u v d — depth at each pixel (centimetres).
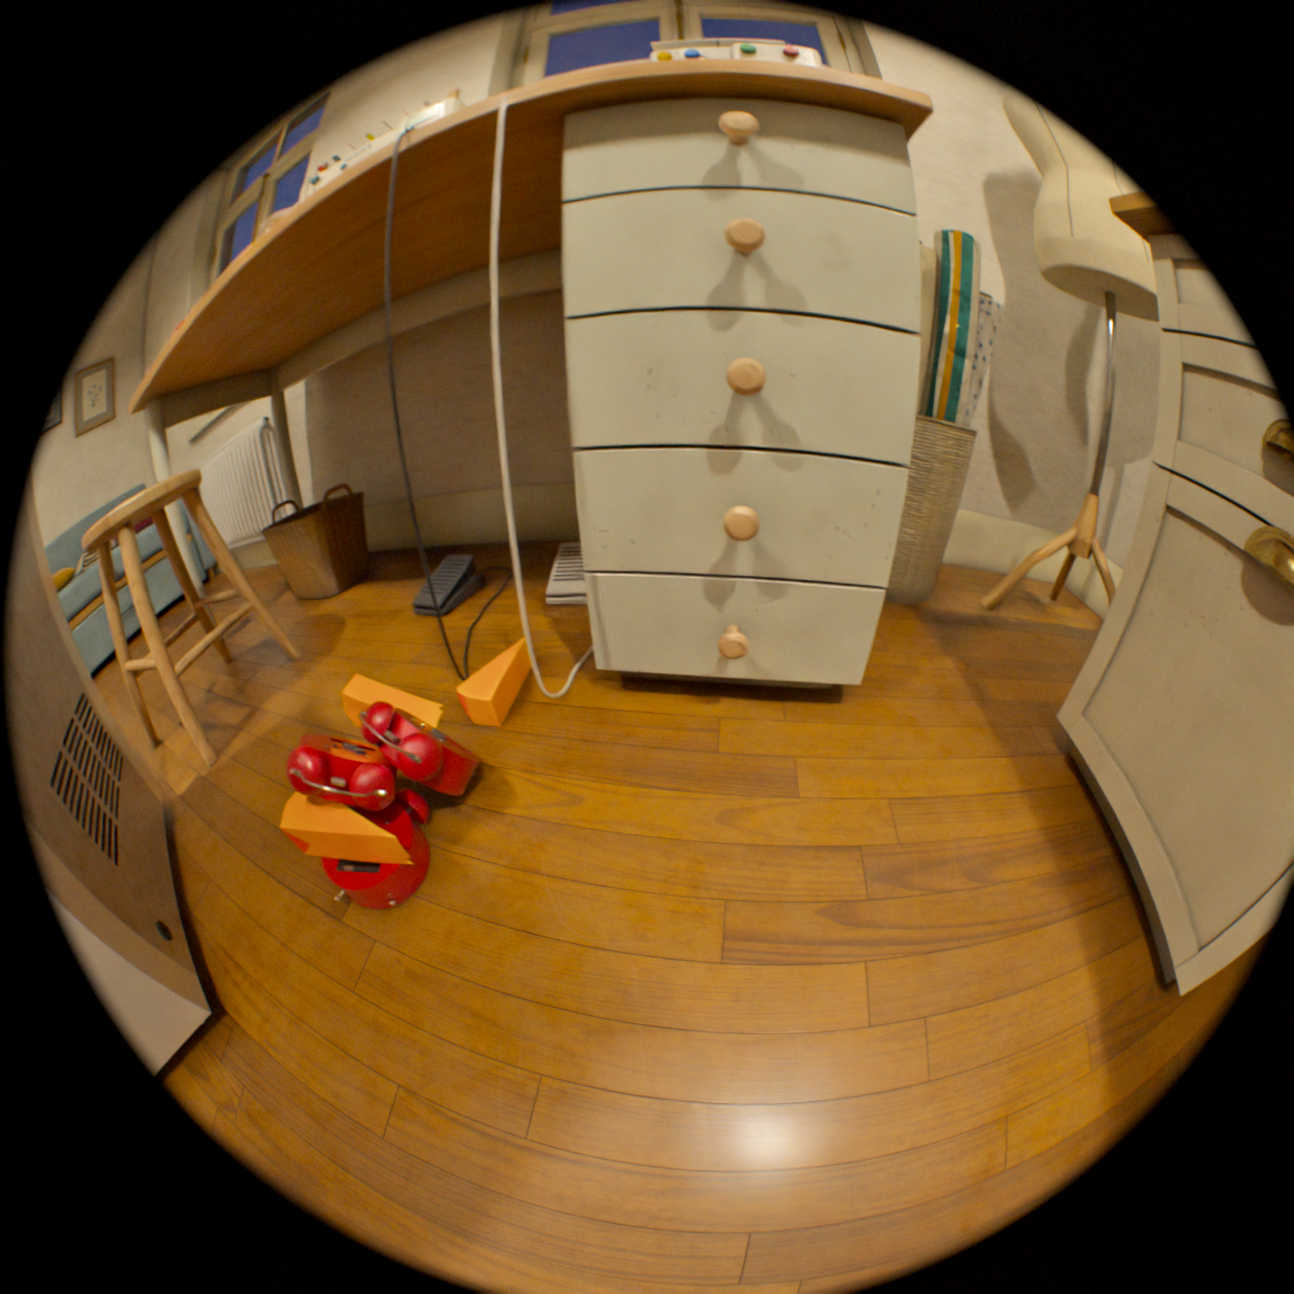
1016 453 78.6
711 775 44.7
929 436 56.9
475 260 52.6
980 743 45.4
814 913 30.7
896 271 23.2
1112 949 17.9
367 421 95.8
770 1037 21.9
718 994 25.4
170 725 44.9
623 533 42.5
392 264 42.1
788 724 50.9
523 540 113.1
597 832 38.7
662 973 27.0
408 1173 8.6
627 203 22.8
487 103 11.4
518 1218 7.7
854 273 24.4
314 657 65.6
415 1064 17.6
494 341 27.8
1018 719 48.2
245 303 26.9
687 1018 23.8
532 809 40.8
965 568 97.4
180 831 28.0
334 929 26.0
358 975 22.9
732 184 20.7
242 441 86.9
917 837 35.7
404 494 109.6
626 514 41.3
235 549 127.2
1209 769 13.9
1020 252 44.5
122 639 29.9
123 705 47.1
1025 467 79.8
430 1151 11.2
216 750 42.2
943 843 34.5
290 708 52.6
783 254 24.6
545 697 56.1
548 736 49.9
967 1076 14.9
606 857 36.4
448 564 82.2
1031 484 81.9
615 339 31.3
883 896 31.0
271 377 67.7
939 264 38.6
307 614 82.6
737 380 29.6
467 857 35.4
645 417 35.5
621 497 40.3
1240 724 10.7
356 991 21.6
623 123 16.4
